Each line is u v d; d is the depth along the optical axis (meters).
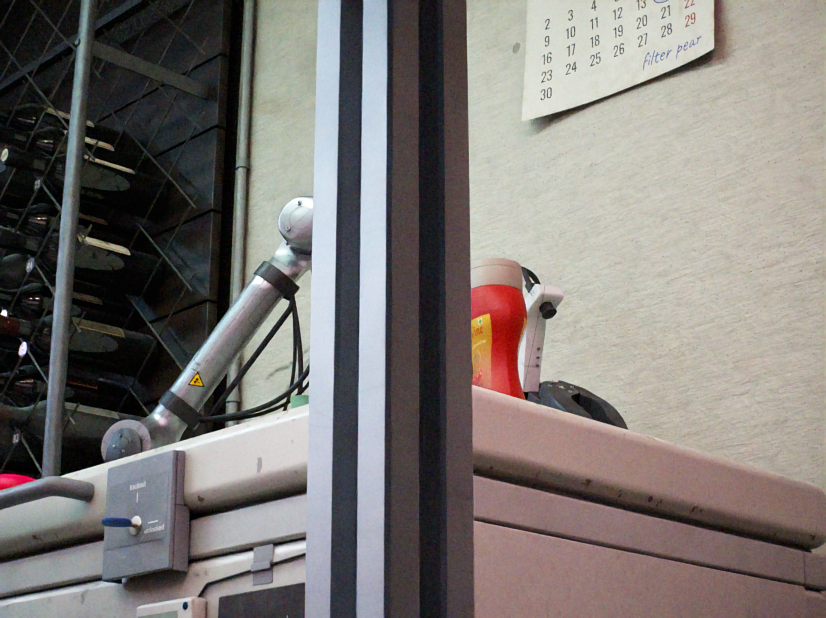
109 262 2.615
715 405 1.886
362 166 0.589
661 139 2.043
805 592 1.563
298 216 1.999
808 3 1.922
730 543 1.488
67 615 1.535
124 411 2.654
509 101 2.266
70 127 2.506
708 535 1.466
